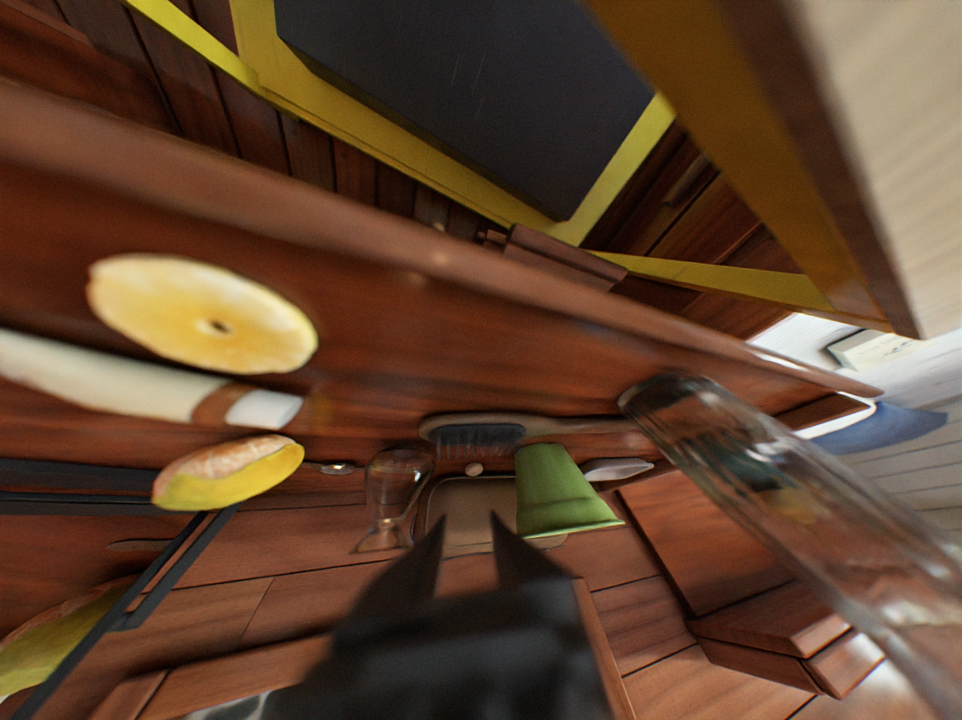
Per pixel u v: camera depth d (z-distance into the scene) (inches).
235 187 2.02
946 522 29.64
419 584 3.20
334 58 13.38
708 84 2.82
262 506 12.16
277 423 5.09
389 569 3.41
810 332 15.57
